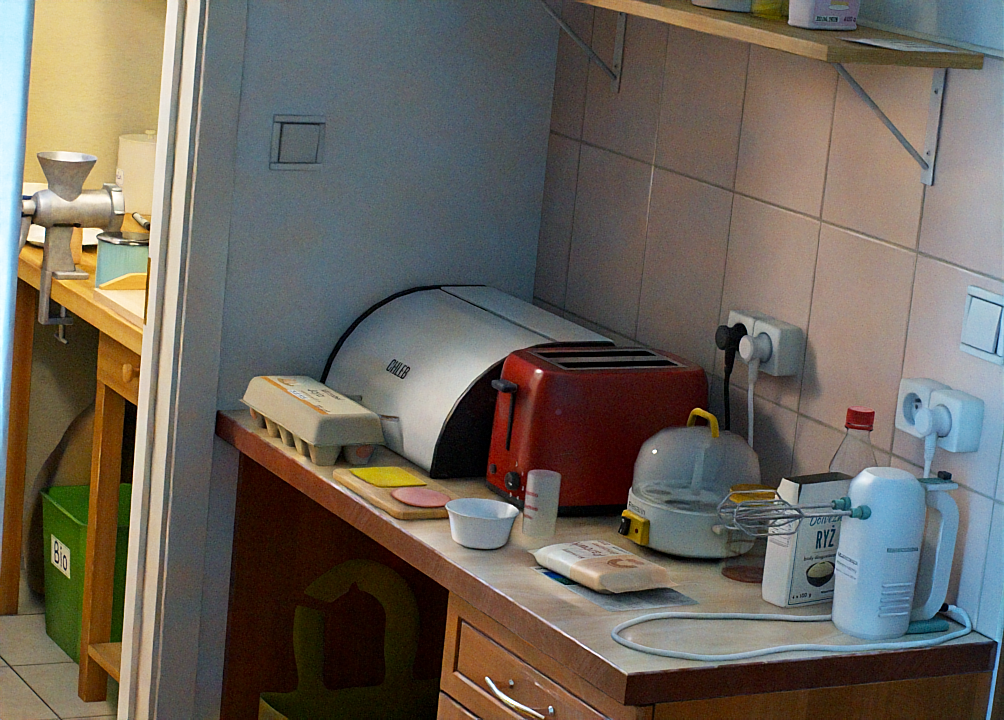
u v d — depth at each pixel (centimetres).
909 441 333.0
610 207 394.2
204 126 382.5
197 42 380.3
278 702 405.6
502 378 360.2
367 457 371.8
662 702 299.0
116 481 509.7
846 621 316.1
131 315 475.2
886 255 336.6
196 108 382.5
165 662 398.7
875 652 311.2
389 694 413.9
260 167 389.2
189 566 397.0
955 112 324.0
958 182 323.8
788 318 355.4
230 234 389.4
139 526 399.1
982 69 319.4
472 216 406.8
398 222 401.3
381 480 359.3
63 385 600.8
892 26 335.4
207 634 402.2
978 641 318.5
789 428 355.5
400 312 395.8
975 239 321.2
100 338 500.2
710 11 338.2
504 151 406.8
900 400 328.6
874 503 311.9
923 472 330.6
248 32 383.6
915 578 316.0
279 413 376.4
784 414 356.5
